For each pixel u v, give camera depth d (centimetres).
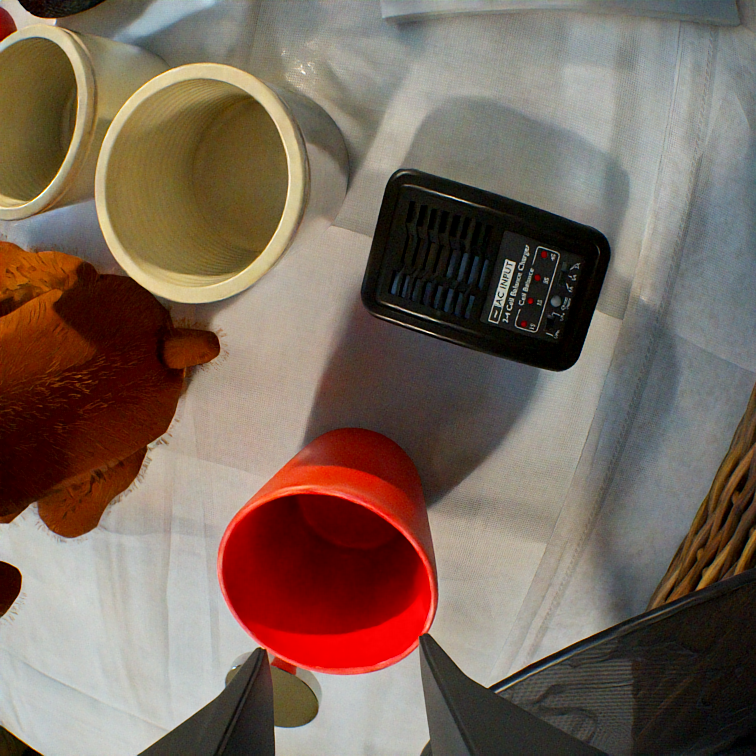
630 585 35.3
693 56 24.1
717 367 29.8
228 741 9.8
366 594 33.0
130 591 42.3
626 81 25.8
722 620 15.5
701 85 24.6
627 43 25.0
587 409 32.0
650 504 33.2
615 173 27.6
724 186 26.4
